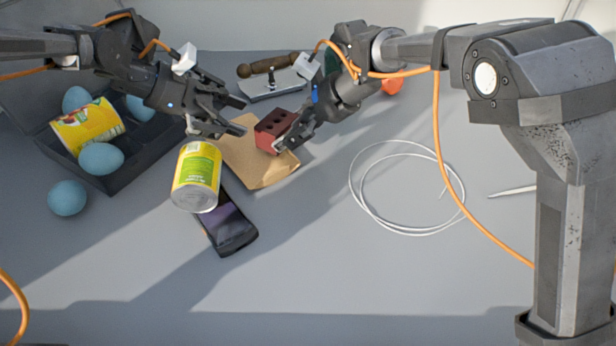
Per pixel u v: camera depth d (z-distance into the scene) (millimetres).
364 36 544
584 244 302
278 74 984
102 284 640
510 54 289
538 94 279
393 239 684
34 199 761
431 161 804
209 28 1054
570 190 288
